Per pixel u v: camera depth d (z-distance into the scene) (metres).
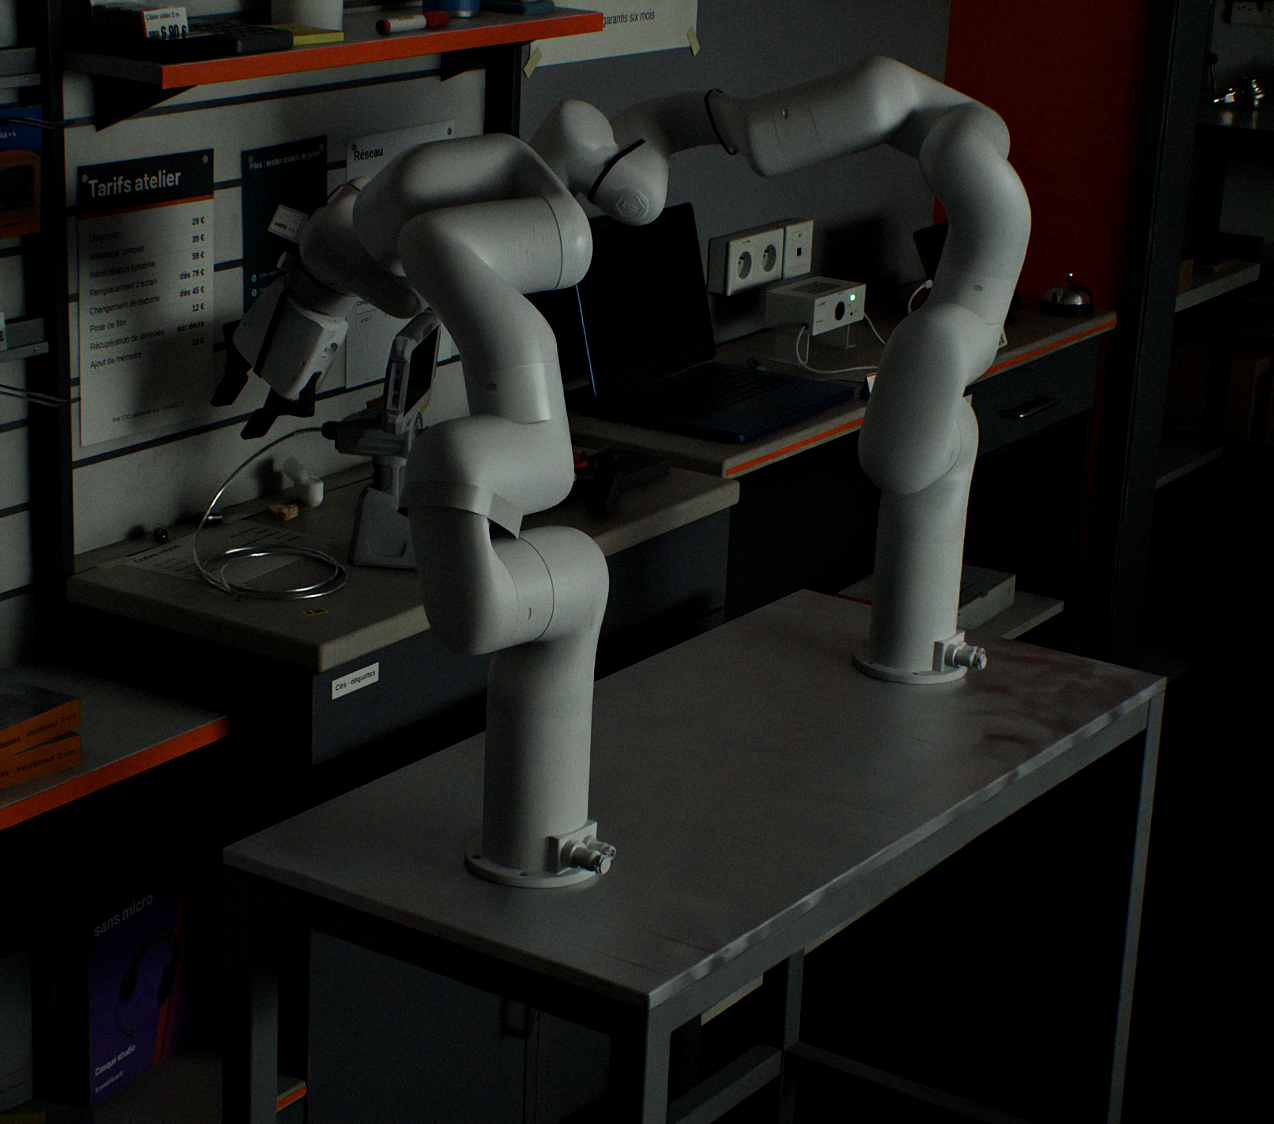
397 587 2.962
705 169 4.007
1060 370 4.343
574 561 2.438
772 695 3.000
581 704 2.477
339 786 2.870
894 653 3.064
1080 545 4.633
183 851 2.950
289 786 2.842
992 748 2.876
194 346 3.114
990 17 4.504
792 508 4.388
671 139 3.048
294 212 3.211
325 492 3.298
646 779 2.755
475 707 3.049
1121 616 4.657
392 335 3.413
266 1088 2.626
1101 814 4.766
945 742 2.886
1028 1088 3.870
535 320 2.417
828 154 2.928
